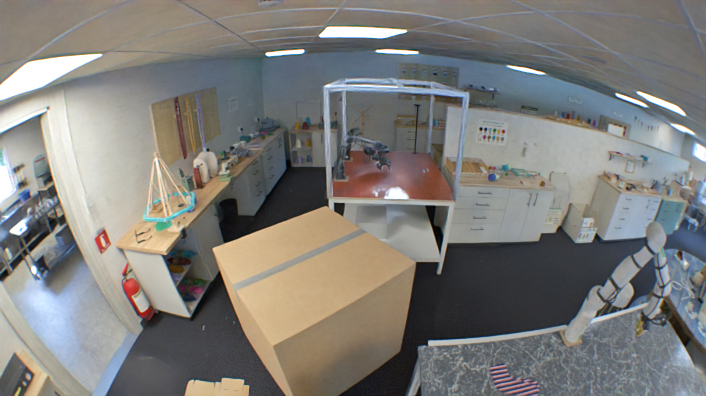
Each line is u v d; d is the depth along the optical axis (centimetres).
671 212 274.4
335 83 239.1
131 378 150.7
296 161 565.0
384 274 152.0
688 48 25.0
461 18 114.4
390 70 495.0
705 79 31.2
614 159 301.0
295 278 148.8
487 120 298.4
